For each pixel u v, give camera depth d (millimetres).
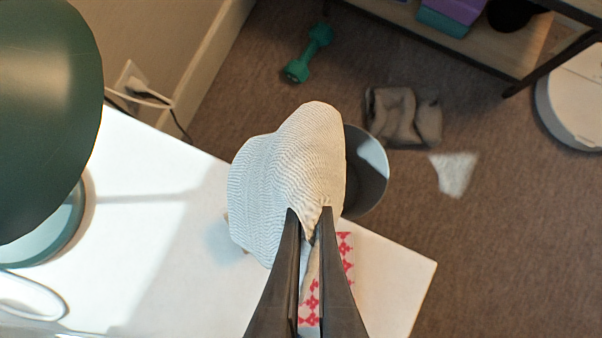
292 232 141
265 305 115
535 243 1248
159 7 837
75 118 160
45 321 462
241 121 1274
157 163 498
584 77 1255
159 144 502
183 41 1009
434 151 1284
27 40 152
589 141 1219
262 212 188
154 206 489
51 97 153
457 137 1295
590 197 1280
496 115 1313
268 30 1330
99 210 486
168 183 495
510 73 1221
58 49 158
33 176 154
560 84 1246
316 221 145
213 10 1095
